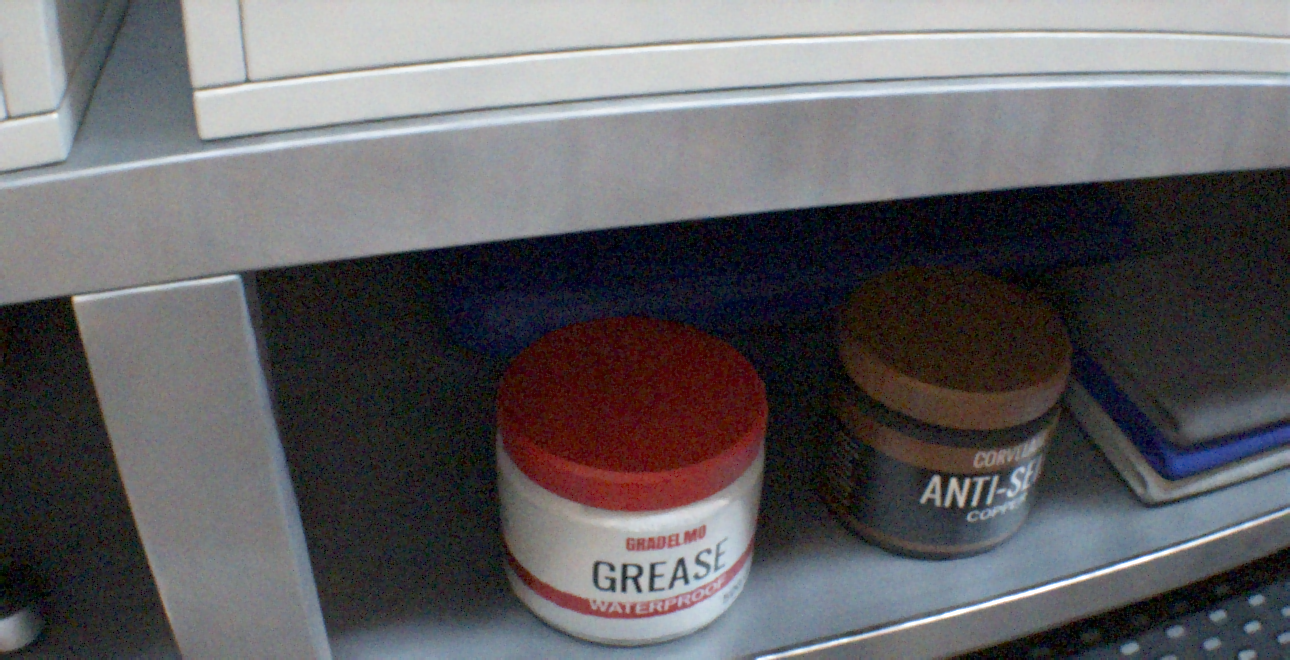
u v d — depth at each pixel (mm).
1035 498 517
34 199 228
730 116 265
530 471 411
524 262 610
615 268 608
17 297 239
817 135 274
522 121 252
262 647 317
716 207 277
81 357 587
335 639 438
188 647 310
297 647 321
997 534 480
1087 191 706
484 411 563
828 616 457
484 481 520
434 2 237
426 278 663
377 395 570
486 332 587
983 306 488
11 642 408
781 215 662
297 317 626
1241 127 310
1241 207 782
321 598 456
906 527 474
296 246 253
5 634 404
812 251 628
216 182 239
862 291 495
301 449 533
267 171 242
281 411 557
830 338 623
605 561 413
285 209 248
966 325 475
